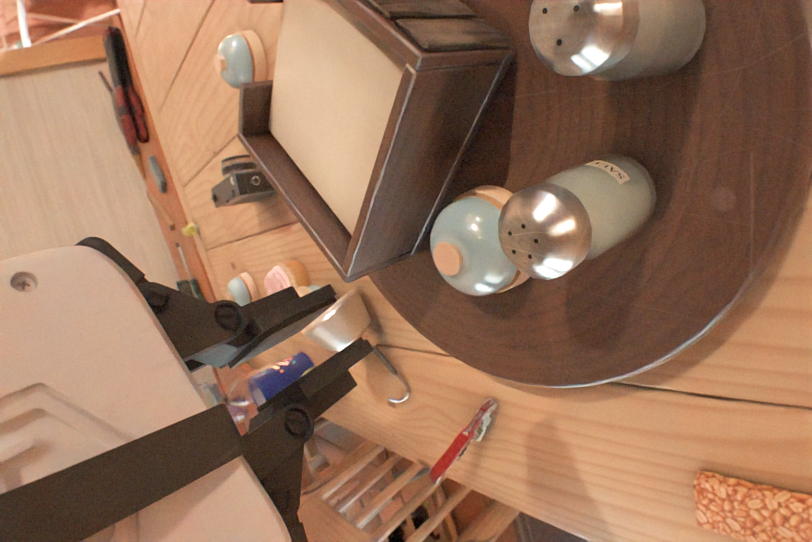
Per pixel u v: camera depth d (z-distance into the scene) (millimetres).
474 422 444
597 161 219
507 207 200
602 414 350
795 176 176
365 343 169
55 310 91
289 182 389
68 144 1563
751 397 256
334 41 298
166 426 94
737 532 273
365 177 325
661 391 305
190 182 997
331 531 834
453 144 295
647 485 338
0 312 84
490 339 363
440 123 268
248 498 100
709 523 289
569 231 183
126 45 1302
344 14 281
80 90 1584
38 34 3596
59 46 1518
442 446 553
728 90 186
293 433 134
